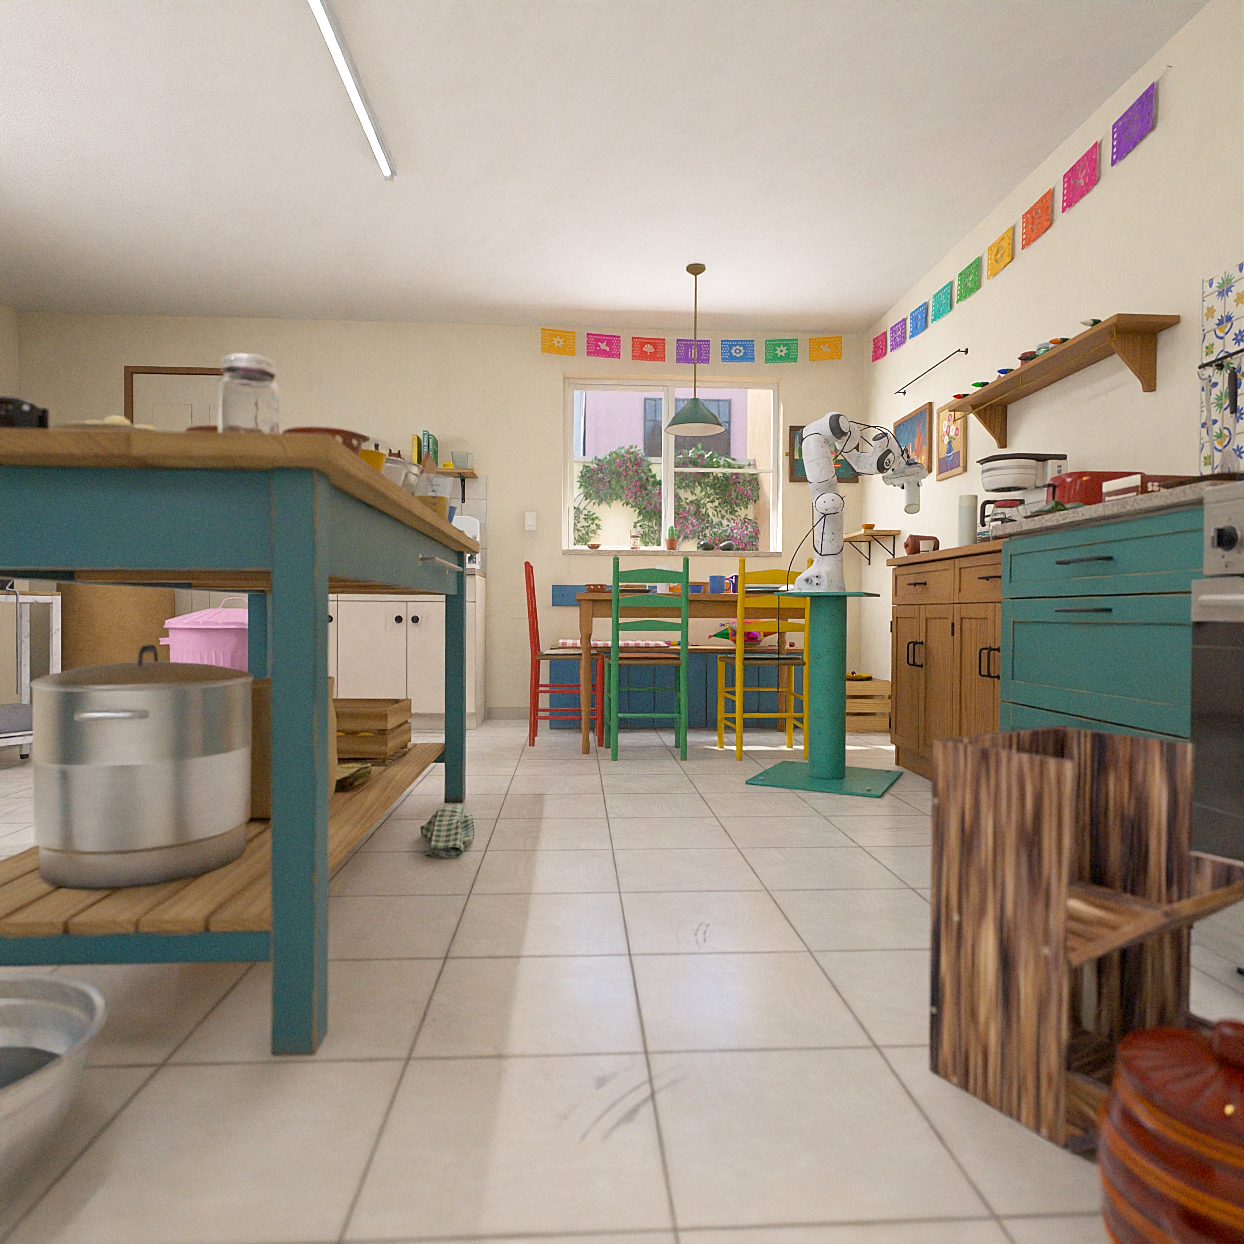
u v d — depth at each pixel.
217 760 1.416
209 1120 1.048
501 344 4.998
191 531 1.202
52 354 4.844
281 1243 0.844
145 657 4.371
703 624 5.094
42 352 4.841
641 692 4.650
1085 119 2.900
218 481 1.204
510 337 5.001
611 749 3.628
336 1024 1.294
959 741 1.175
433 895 1.887
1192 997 1.403
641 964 1.522
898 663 3.501
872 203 3.501
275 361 4.921
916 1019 1.321
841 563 3.205
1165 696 1.688
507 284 4.388
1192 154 2.404
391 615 4.473
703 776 3.291
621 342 5.041
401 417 4.969
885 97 2.784
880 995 1.404
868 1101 1.097
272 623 1.190
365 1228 0.866
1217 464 2.299
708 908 1.814
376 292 4.509
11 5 2.385
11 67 2.658
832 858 2.193
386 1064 1.180
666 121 2.927
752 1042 1.247
